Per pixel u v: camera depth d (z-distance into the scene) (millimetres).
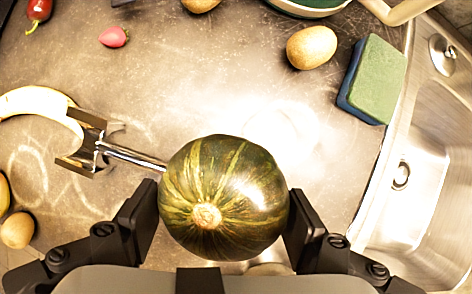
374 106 210
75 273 51
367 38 208
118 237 77
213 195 100
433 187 439
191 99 228
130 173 228
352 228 244
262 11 228
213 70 228
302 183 240
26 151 218
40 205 223
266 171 104
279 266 236
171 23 222
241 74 230
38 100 192
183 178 105
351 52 236
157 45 223
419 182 435
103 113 223
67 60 217
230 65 229
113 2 178
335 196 244
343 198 244
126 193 229
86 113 179
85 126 190
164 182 113
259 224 100
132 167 228
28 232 198
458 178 395
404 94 239
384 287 70
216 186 100
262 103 233
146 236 104
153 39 222
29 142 218
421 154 431
